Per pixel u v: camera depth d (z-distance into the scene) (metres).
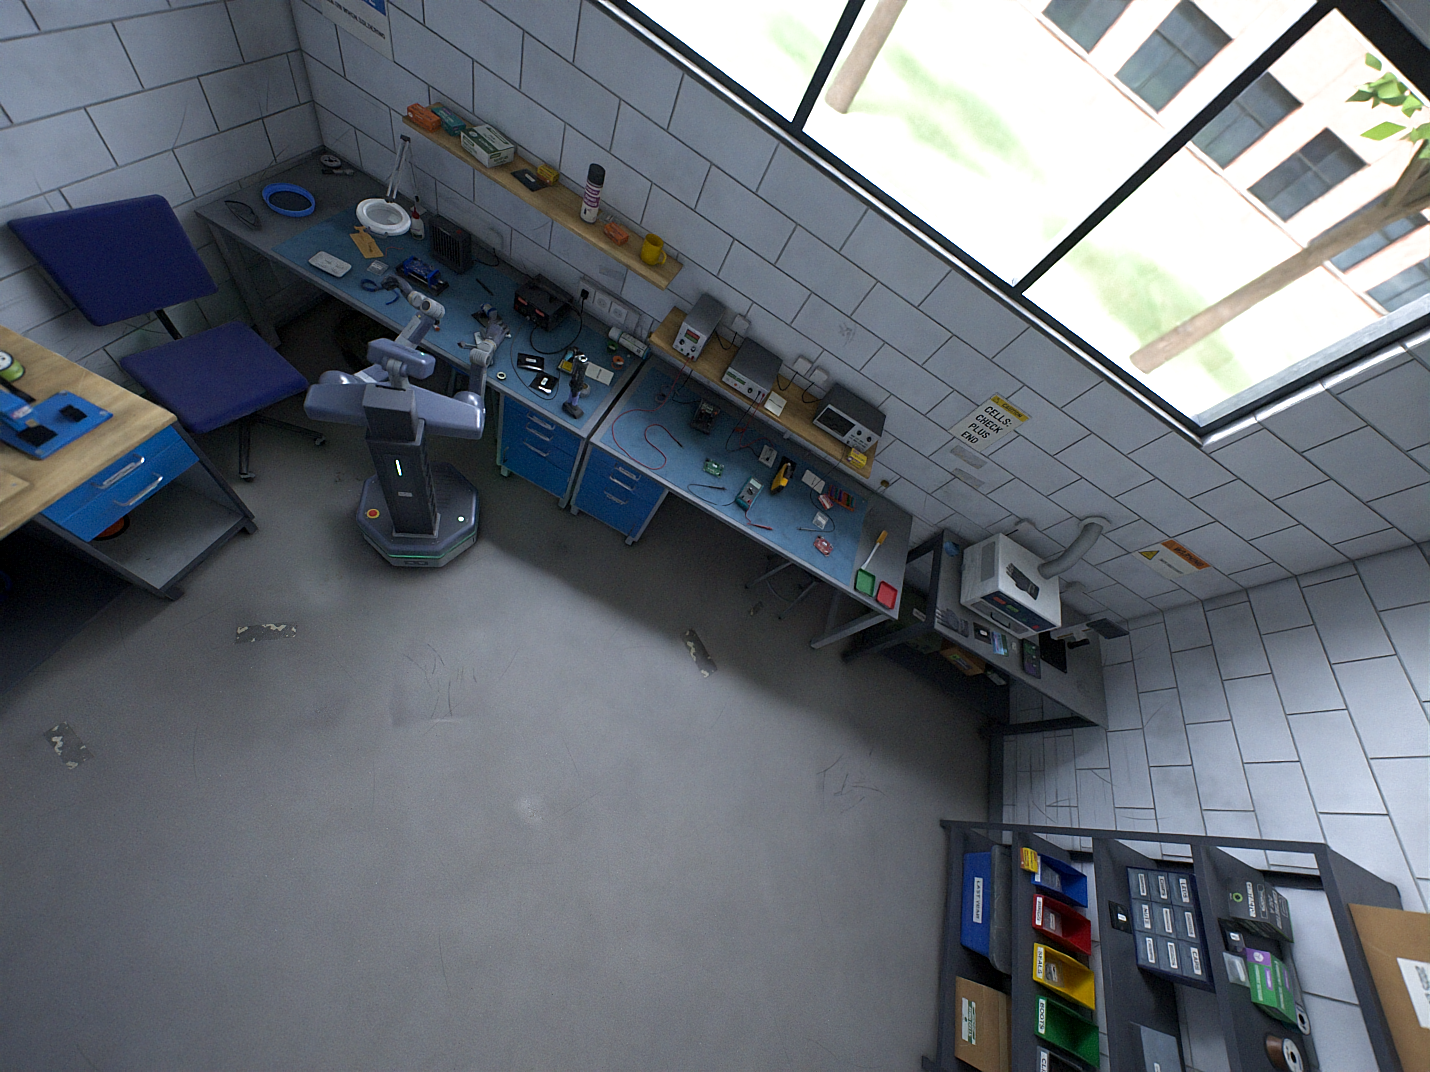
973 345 2.145
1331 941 1.824
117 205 1.767
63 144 1.655
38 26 1.482
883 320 2.194
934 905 2.850
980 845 3.001
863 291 2.129
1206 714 2.505
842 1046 2.373
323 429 2.651
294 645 2.207
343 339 2.806
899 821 2.989
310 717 2.123
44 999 1.573
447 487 2.530
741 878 2.514
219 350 2.185
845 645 3.390
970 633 2.710
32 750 1.782
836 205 1.917
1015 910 2.456
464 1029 1.906
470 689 2.401
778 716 2.972
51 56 1.533
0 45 1.436
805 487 2.773
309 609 2.285
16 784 1.735
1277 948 1.903
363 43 2.050
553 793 2.352
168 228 1.901
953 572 2.870
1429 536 2.108
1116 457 2.313
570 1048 2.000
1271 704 2.306
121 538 2.024
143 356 2.057
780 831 2.689
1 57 1.449
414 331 2.033
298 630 2.236
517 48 1.879
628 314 2.584
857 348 2.336
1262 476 2.153
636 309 2.587
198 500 2.182
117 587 1.911
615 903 2.264
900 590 2.723
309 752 2.073
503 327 2.275
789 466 2.574
